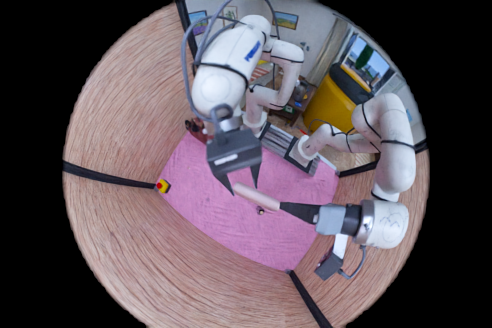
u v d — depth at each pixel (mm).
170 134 525
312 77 1725
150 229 264
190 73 368
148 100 275
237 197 565
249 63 91
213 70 85
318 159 566
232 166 126
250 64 93
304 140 504
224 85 98
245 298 191
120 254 80
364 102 108
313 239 501
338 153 1548
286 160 596
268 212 547
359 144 223
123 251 96
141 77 170
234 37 63
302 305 159
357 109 132
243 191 261
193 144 633
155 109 340
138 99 226
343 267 196
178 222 450
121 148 254
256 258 487
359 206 99
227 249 485
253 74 1375
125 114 205
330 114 1037
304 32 699
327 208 114
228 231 525
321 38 625
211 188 575
